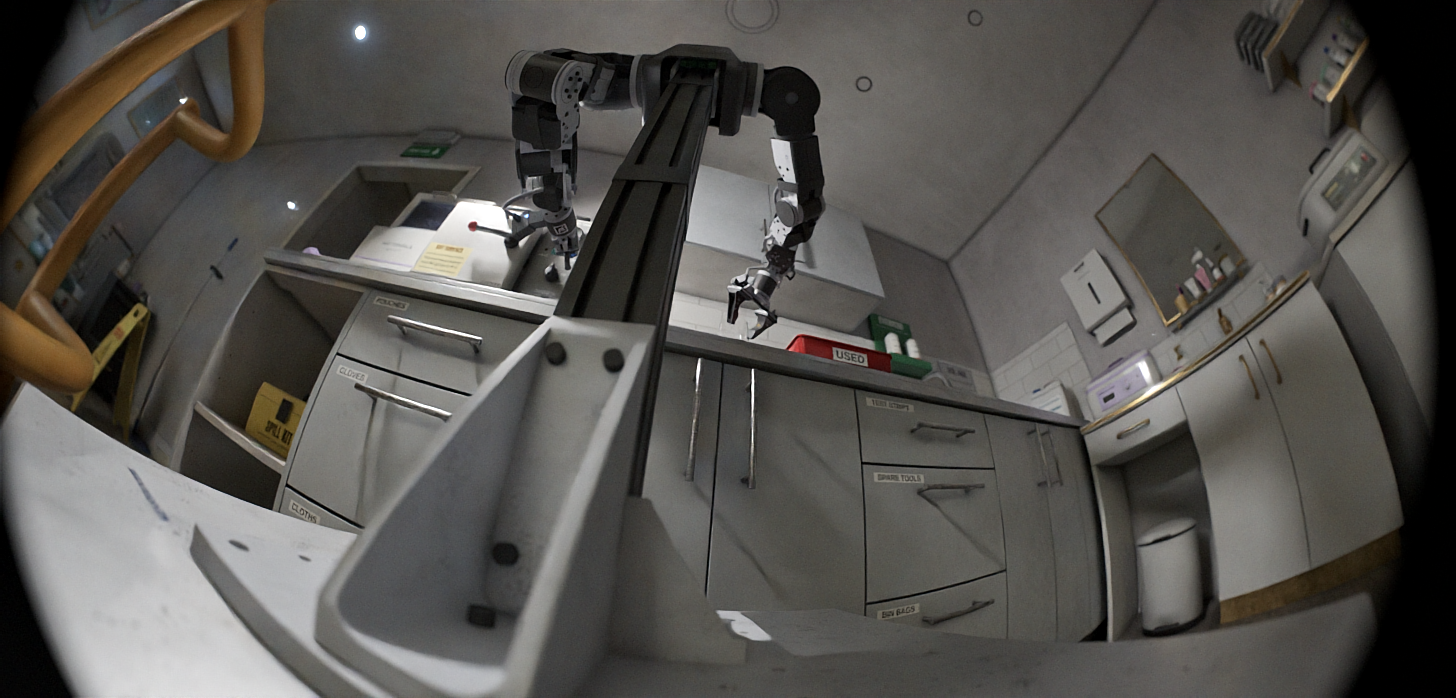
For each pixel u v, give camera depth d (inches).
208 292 26.05
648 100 17.83
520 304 22.47
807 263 53.01
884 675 3.97
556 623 2.31
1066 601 21.04
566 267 23.56
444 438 3.76
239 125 8.16
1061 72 38.03
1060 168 51.80
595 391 6.37
